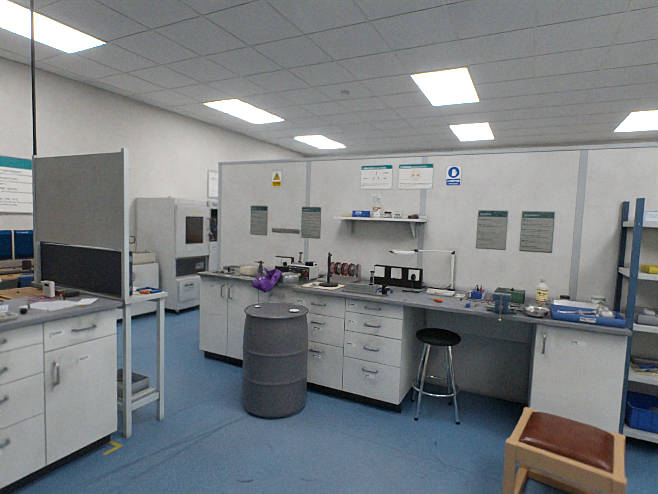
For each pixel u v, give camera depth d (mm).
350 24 3171
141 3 2962
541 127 6255
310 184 3836
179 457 2243
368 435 2541
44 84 4487
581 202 2823
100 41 3618
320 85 4652
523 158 2980
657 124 5799
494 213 3088
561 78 4169
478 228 3148
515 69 3971
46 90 4509
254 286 3353
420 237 3367
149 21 3237
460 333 3258
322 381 3058
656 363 2570
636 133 6449
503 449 2436
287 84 4657
